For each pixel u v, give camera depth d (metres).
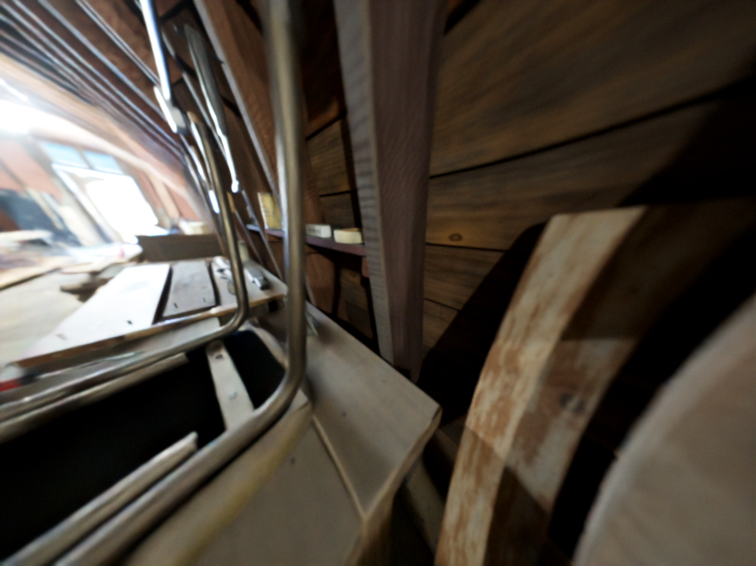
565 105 0.220
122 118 2.128
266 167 0.518
